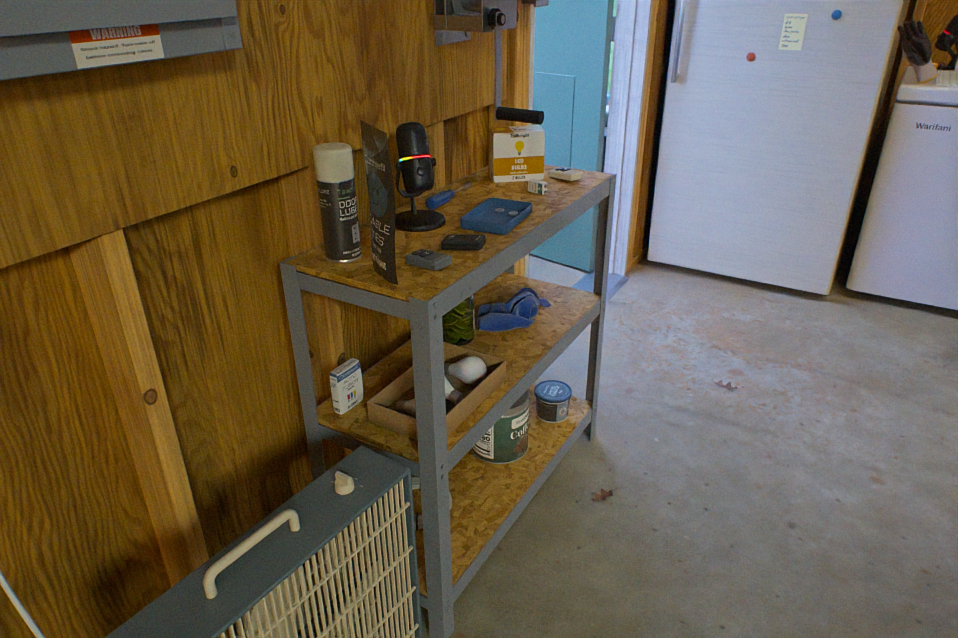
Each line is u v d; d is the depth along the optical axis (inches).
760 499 72.48
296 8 44.73
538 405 76.36
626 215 117.15
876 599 61.39
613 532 68.43
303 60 46.22
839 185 103.95
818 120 101.90
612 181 67.03
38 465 41.14
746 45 102.72
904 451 79.35
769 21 100.01
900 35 96.77
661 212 119.64
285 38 44.51
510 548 66.66
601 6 103.81
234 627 57.35
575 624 59.14
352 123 51.73
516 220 54.39
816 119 101.97
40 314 39.18
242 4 41.19
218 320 50.19
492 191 62.89
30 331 38.92
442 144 63.53
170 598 35.38
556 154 118.36
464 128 72.66
